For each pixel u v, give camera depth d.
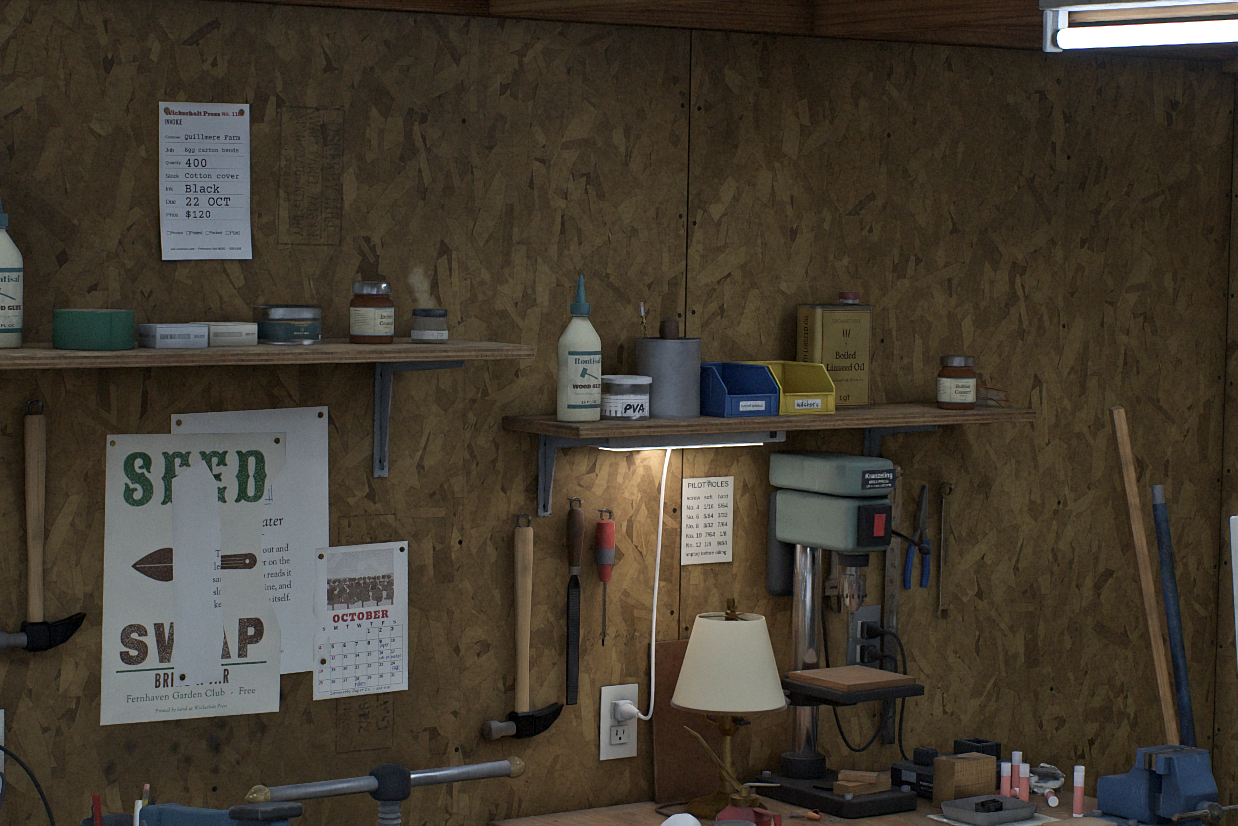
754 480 4.723
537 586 4.491
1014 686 5.086
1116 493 5.198
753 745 4.758
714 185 4.636
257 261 4.173
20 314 3.820
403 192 4.306
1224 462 5.346
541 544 4.490
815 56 4.736
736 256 4.671
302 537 4.244
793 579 4.695
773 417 4.504
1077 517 5.147
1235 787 5.345
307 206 4.214
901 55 4.841
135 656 4.102
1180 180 5.238
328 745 4.295
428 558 4.373
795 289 4.745
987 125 4.962
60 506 4.023
